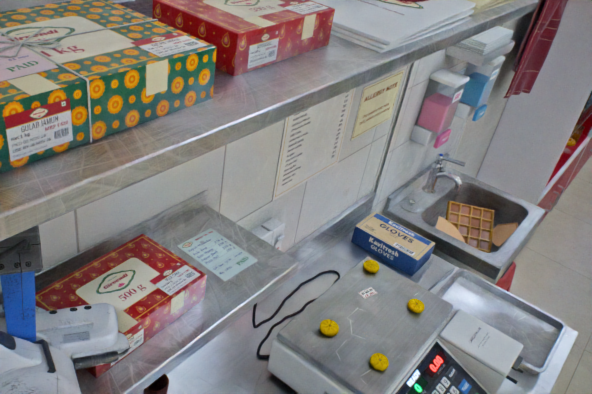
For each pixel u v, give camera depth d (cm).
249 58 62.5
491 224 196.6
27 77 42.2
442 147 207.0
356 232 160.8
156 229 93.6
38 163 42.7
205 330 77.4
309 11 69.6
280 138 112.3
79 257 82.3
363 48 76.2
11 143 40.4
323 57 71.1
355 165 149.6
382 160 165.6
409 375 113.1
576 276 314.3
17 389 47.1
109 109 46.3
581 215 370.0
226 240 93.9
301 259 146.0
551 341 141.2
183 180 93.6
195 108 54.2
